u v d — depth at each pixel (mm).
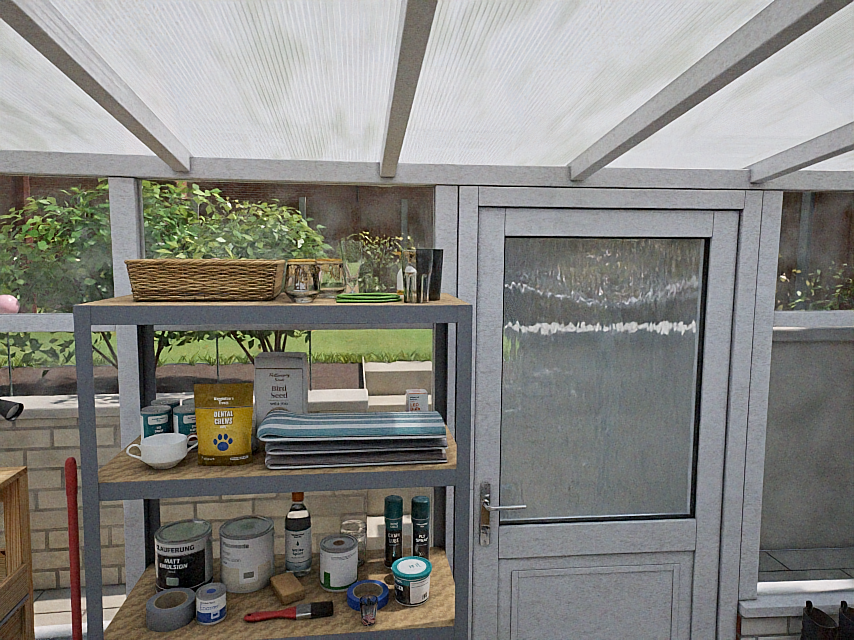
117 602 3271
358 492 3535
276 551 3516
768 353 2088
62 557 3382
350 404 3457
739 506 2132
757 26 1050
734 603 2170
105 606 3236
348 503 3535
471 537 2032
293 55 1198
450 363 1964
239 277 1494
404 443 1544
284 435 1489
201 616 1564
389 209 10388
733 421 2095
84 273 3627
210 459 1522
